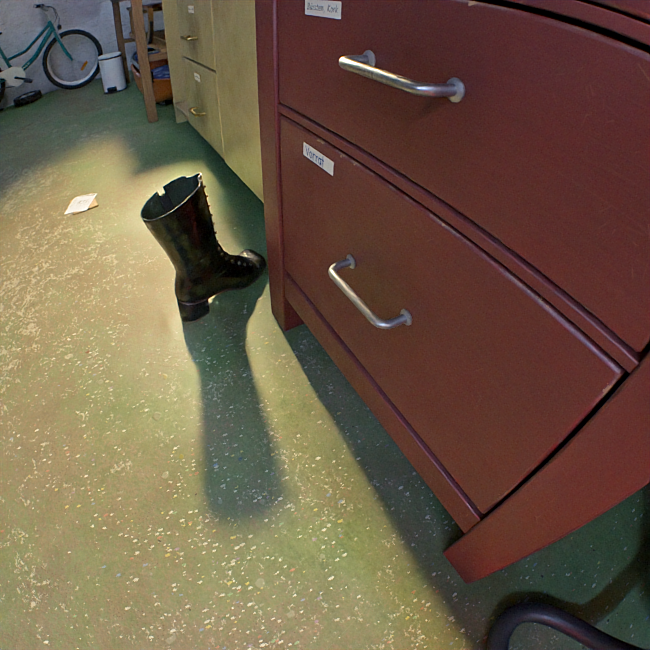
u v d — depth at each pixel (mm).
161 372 767
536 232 251
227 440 672
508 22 200
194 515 574
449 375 399
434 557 539
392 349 485
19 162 1572
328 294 596
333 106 407
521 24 193
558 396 278
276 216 662
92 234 1108
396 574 522
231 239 1090
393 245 409
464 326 354
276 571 521
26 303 890
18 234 1118
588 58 169
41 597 441
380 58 315
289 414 715
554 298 255
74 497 570
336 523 578
